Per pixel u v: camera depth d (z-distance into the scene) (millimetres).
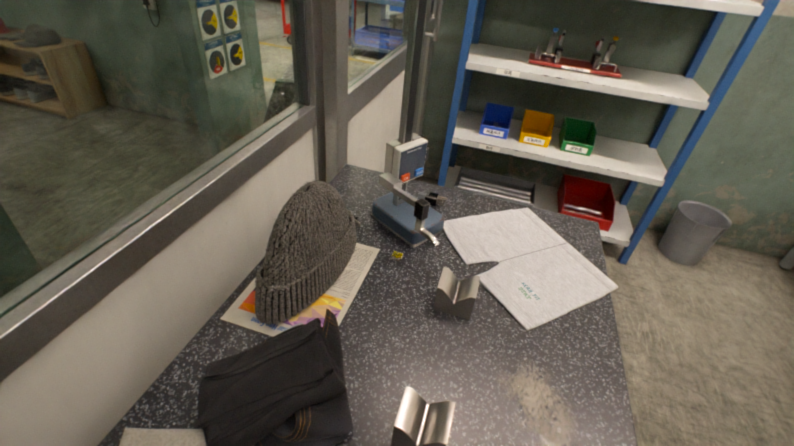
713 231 1946
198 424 455
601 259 773
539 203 2213
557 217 876
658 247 2206
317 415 452
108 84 2983
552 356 585
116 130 2771
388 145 709
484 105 2238
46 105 2888
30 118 2807
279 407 453
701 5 1408
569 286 700
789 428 1421
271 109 1685
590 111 2092
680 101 1590
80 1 2649
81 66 2838
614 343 614
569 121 2042
